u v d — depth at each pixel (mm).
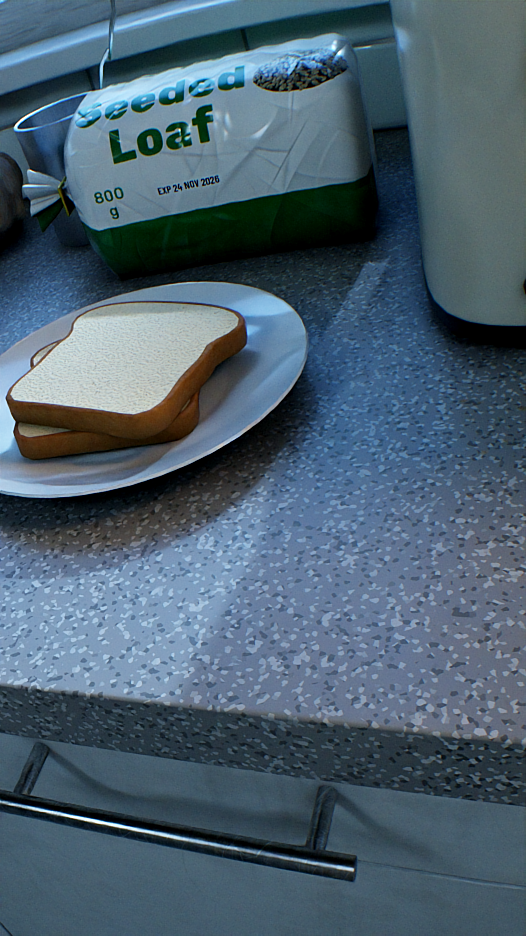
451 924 422
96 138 494
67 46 643
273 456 373
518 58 257
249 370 413
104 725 330
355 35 560
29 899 693
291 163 455
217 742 305
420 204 364
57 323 518
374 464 343
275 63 437
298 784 378
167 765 415
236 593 324
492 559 284
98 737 340
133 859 530
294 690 281
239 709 285
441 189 327
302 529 334
